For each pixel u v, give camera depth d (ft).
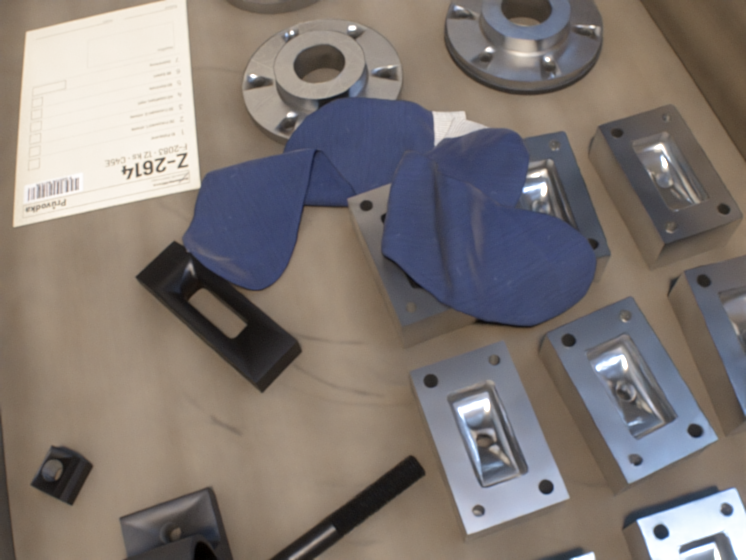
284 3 2.097
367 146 1.869
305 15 2.120
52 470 1.551
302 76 2.005
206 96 2.008
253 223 1.805
